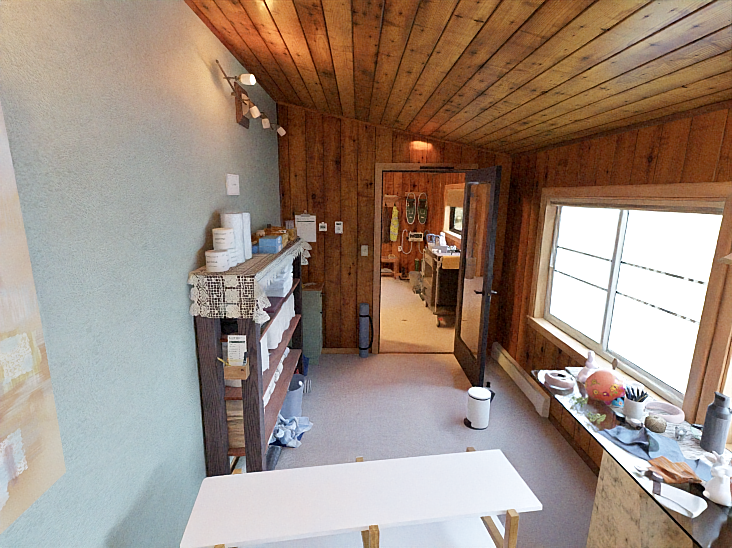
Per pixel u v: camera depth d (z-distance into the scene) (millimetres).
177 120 1738
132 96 1395
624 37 1345
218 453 2069
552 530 2121
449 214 6963
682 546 1445
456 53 1766
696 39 1282
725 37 1231
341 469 1499
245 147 2784
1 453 855
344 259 4161
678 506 1326
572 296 3025
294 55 2297
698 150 1816
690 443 1664
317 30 1852
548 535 2090
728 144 1674
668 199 1981
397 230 8191
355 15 1608
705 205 1802
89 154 1174
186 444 1857
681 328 2066
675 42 1315
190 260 1877
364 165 3954
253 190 3000
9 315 868
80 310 1140
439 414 3201
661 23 1224
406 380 3773
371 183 3993
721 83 1535
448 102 2570
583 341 2855
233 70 2510
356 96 2941
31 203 970
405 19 1548
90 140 1178
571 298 3038
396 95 2671
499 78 1971
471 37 1580
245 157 2784
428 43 1724
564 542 2051
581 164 2741
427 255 5668
